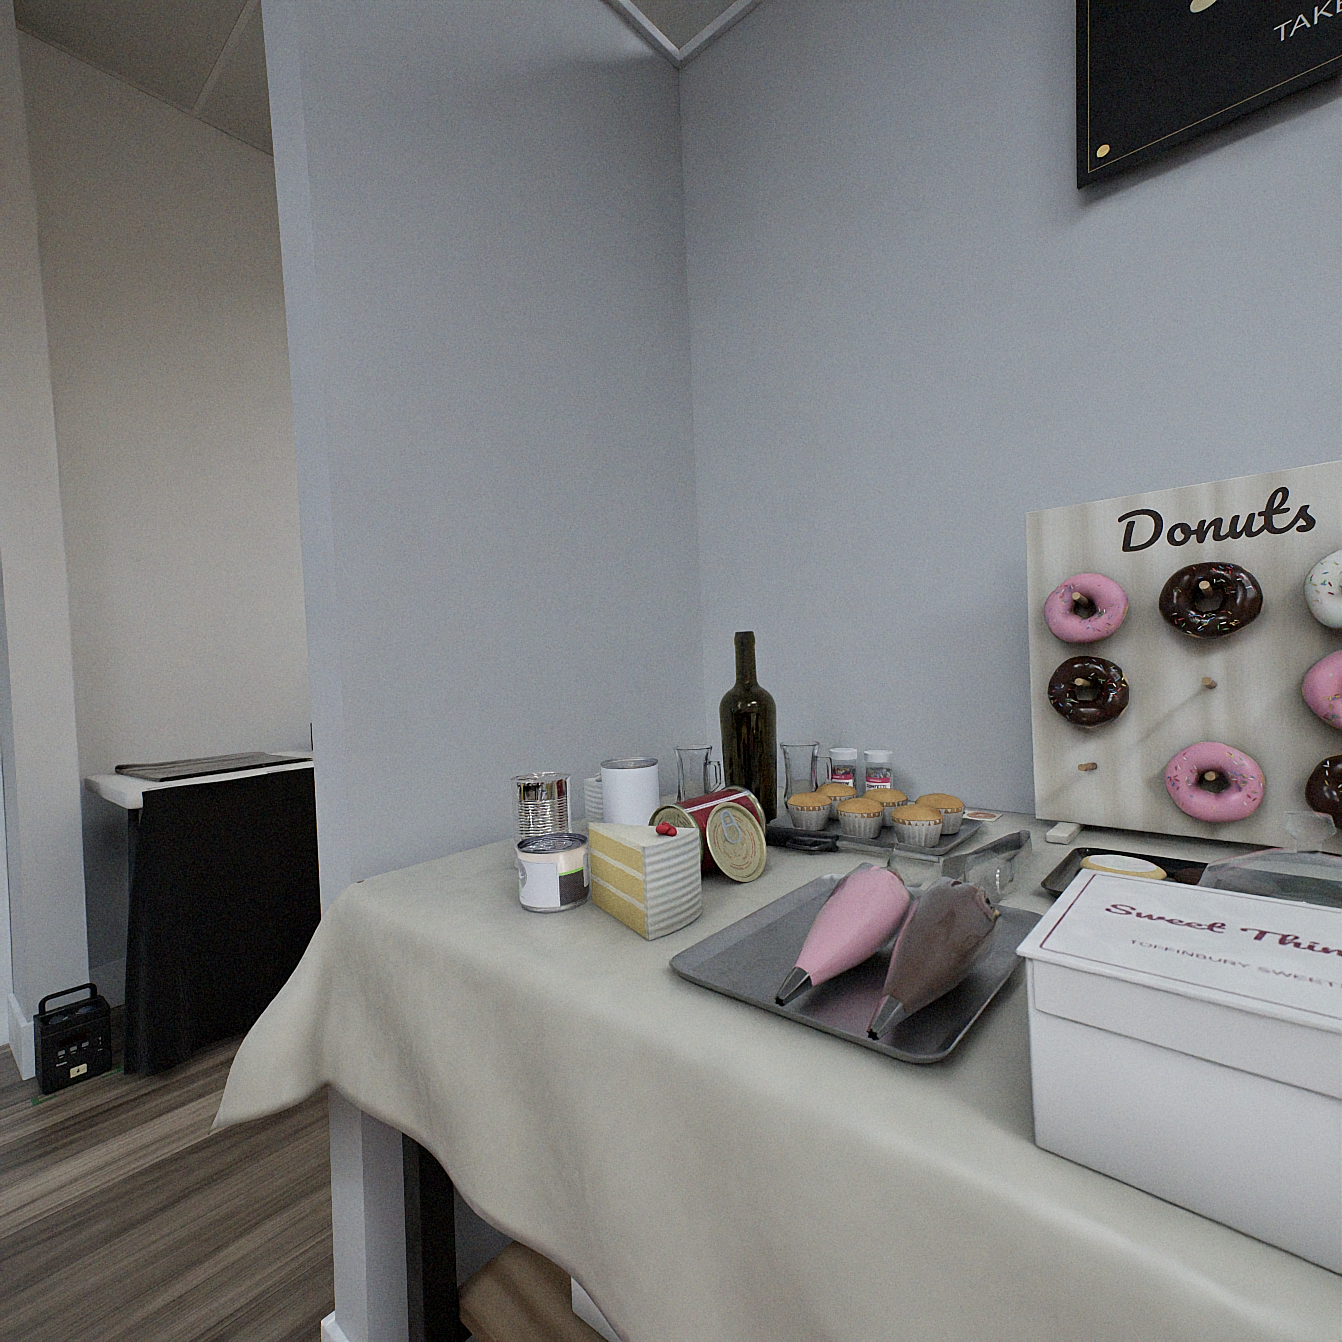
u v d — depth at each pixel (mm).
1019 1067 414
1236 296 853
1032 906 661
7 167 1849
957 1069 413
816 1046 442
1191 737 824
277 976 1971
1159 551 836
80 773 2146
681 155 1405
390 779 917
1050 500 991
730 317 1344
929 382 1097
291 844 1996
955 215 1062
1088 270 951
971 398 1056
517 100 1101
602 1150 508
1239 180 849
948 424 1080
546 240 1138
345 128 896
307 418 901
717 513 1386
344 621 877
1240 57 825
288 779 1991
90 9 2046
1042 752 929
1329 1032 276
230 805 1884
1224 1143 301
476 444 1028
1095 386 950
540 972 582
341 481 878
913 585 1127
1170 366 896
